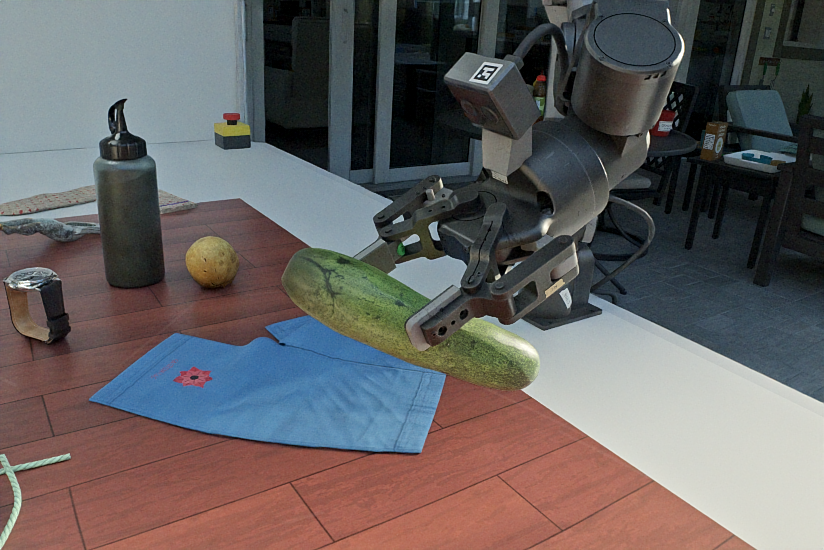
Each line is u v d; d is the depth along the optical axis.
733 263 3.425
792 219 2.995
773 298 2.994
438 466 0.507
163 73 1.555
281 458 0.505
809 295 3.060
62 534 0.415
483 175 0.451
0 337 0.652
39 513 0.431
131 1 1.463
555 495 0.482
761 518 0.469
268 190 1.242
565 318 0.765
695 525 0.458
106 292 0.769
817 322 2.762
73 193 1.125
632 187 3.294
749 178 3.270
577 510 0.468
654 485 0.498
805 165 2.849
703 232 3.932
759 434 0.570
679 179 5.322
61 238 0.901
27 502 0.440
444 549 0.427
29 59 1.388
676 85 3.281
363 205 1.181
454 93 0.389
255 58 3.757
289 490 0.471
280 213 1.107
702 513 0.470
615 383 0.642
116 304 0.741
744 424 0.584
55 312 0.634
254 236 0.987
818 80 7.268
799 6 7.606
